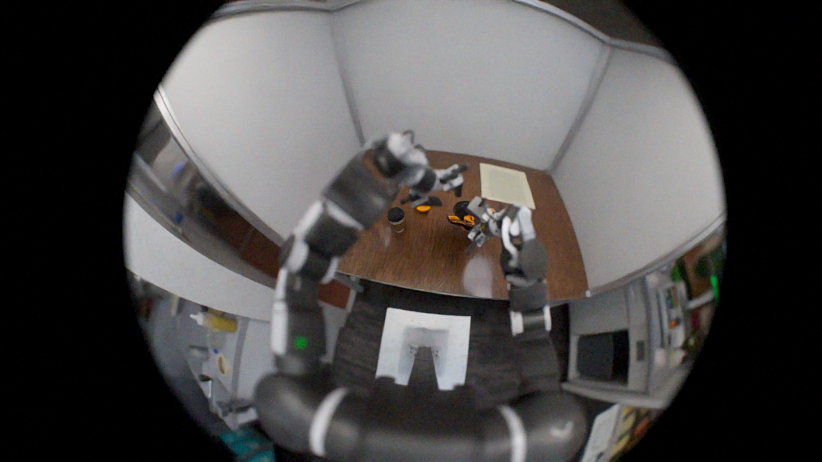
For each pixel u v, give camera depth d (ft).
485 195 2.517
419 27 1.250
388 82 2.103
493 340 3.443
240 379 0.686
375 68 1.875
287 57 0.842
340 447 0.166
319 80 1.517
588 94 1.298
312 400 0.282
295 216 1.892
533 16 0.705
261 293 1.383
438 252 1.992
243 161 0.943
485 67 1.662
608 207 1.399
